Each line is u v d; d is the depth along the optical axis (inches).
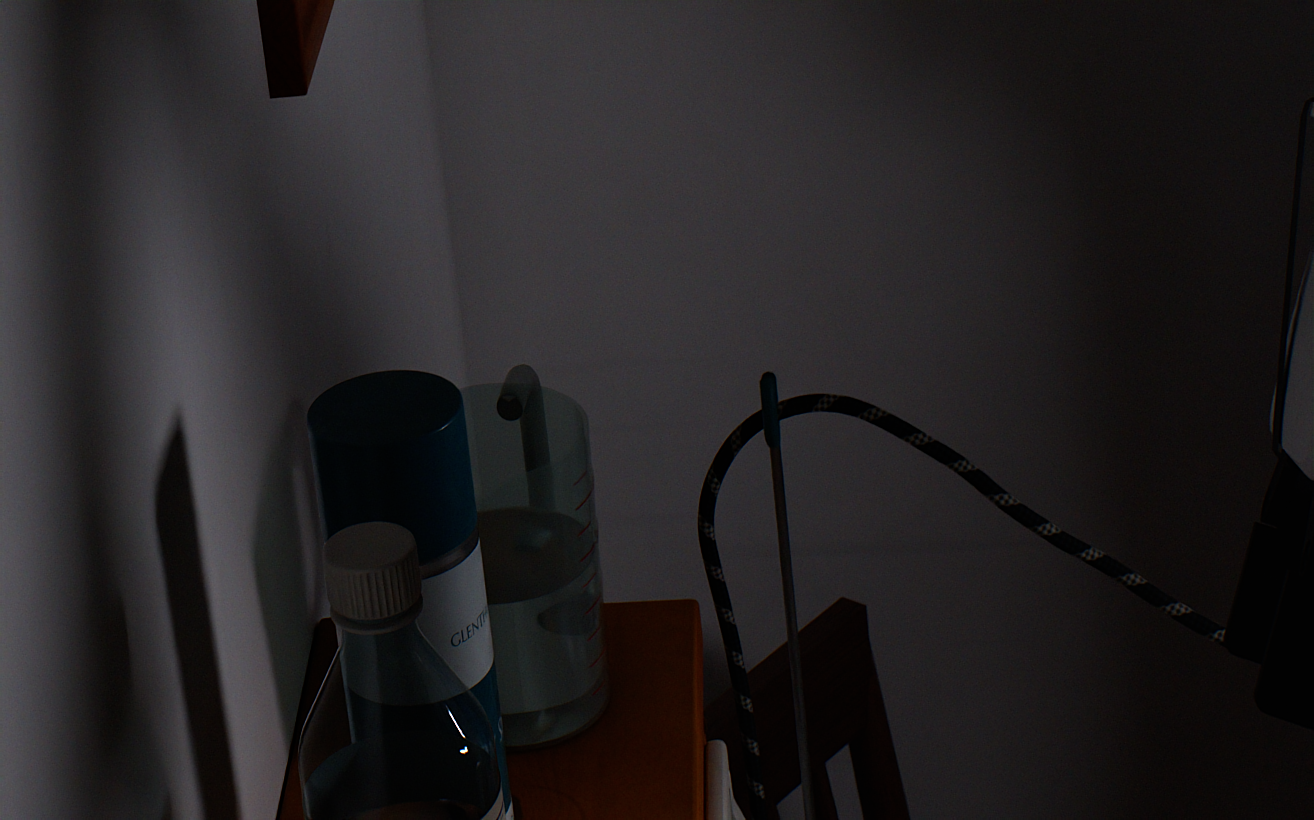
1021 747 82.56
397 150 71.68
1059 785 82.74
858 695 78.45
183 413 46.11
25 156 38.17
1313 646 37.06
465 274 80.66
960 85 77.07
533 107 78.92
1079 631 81.25
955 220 78.20
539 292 80.51
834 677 77.59
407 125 73.78
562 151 79.18
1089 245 77.89
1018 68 76.71
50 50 39.84
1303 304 39.09
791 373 80.17
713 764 52.28
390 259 69.09
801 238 78.96
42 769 36.72
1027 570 80.93
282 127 56.59
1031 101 76.93
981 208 78.00
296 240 57.10
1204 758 81.86
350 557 40.44
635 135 78.75
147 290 44.36
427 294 74.89
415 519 43.50
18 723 35.85
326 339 59.55
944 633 81.85
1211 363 78.39
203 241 48.61
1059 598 81.04
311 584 55.74
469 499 44.13
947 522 80.84
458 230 80.30
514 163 79.48
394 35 72.78
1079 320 78.55
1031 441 79.78
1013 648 81.69
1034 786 82.86
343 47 64.72
